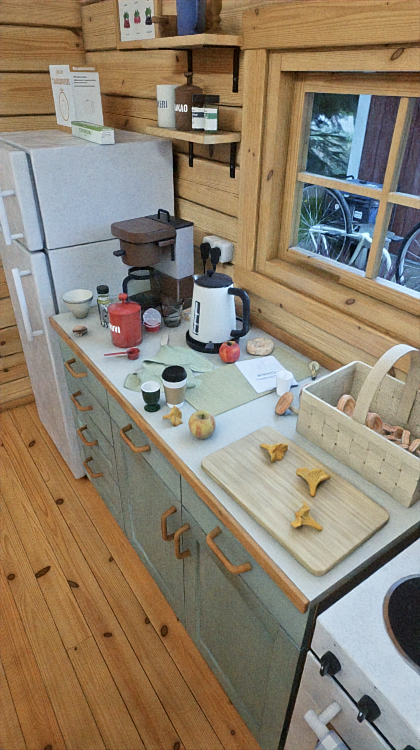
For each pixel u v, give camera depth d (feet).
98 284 5.865
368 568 2.920
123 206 5.584
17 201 4.970
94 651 5.182
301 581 2.691
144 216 5.798
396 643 2.413
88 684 4.903
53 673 4.989
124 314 4.733
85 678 4.951
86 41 6.815
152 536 4.958
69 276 5.600
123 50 6.090
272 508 3.067
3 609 5.577
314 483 3.167
